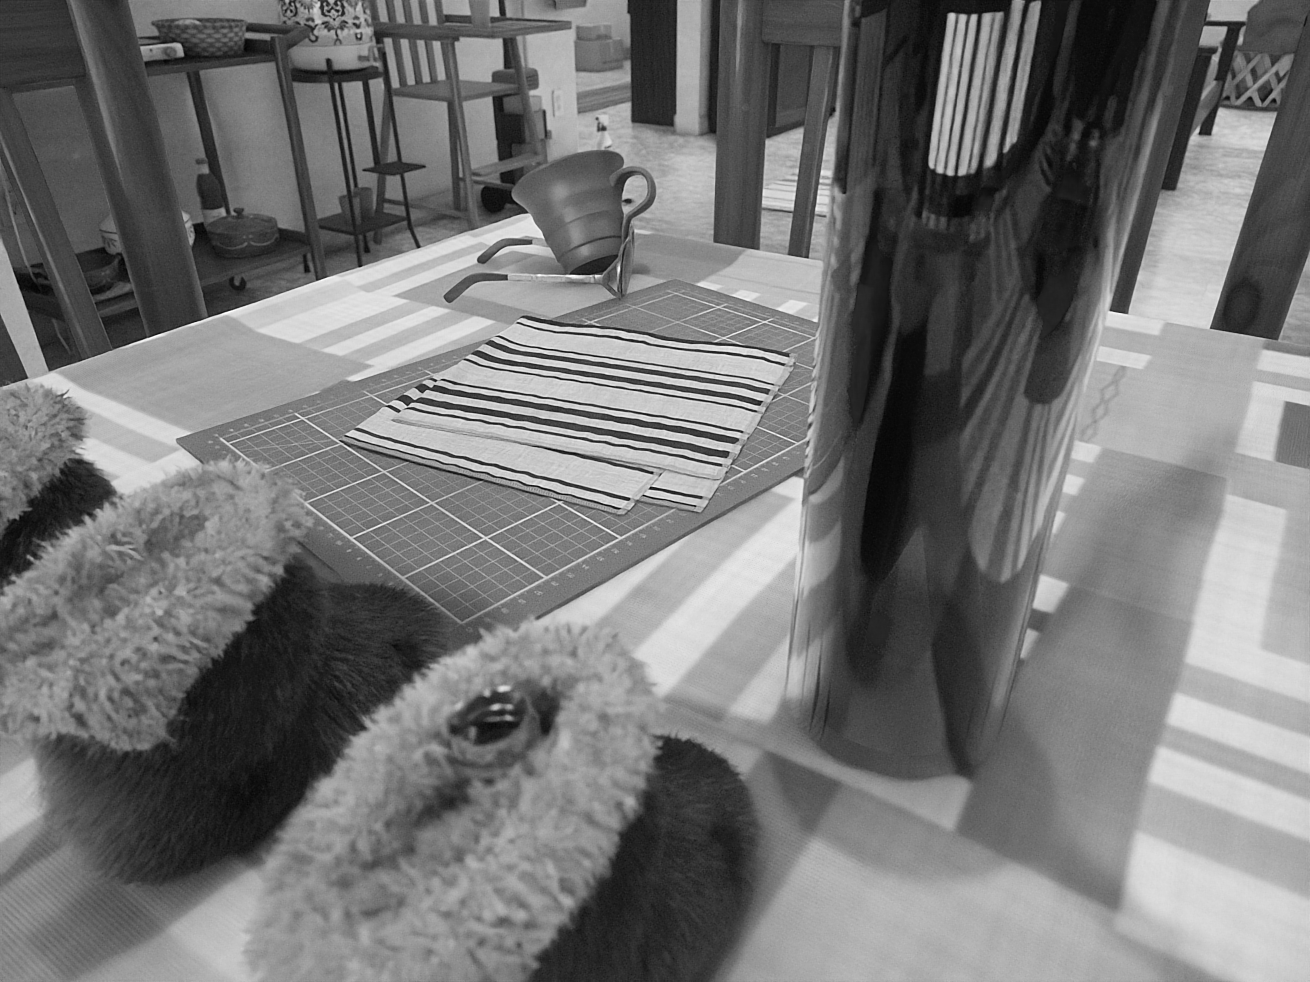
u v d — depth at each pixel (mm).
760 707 390
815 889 316
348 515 514
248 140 3179
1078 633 431
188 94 2964
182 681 278
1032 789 352
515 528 502
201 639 281
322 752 337
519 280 781
